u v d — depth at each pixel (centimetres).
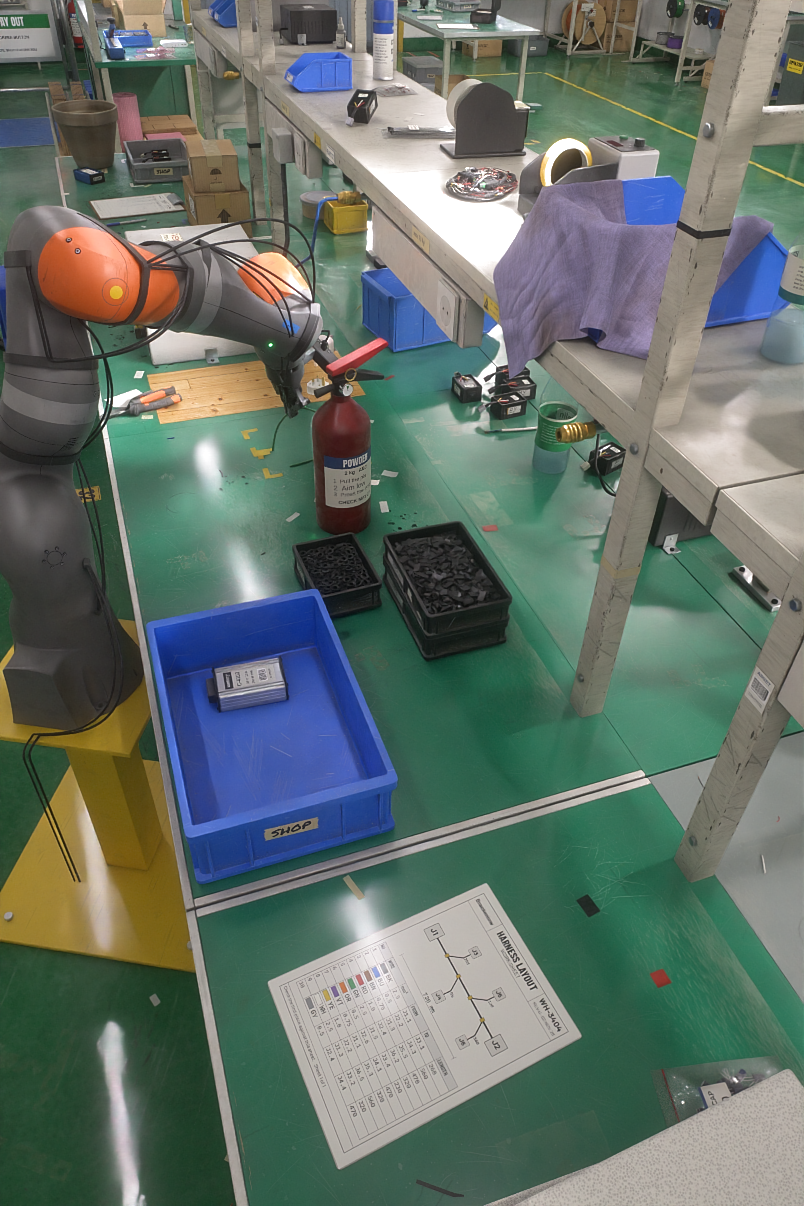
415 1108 91.8
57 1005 177.4
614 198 124.5
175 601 152.3
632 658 144.5
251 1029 97.7
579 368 113.6
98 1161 156.7
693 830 109.4
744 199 610.2
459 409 207.4
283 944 105.3
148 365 220.5
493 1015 99.3
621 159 148.7
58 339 125.3
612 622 121.5
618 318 115.5
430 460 189.8
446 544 150.9
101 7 687.1
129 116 574.1
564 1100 92.9
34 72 877.6
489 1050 96.4
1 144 668.4
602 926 108.1
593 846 116.8
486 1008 99.9
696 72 967.2
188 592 154.2
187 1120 162.0
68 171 346.8
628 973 103.7
